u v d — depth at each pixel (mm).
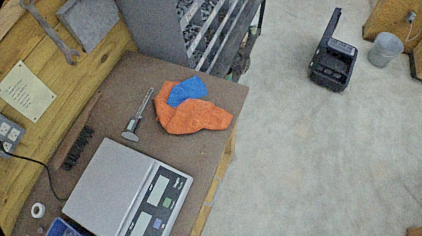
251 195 1496
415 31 1771
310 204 1443
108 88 877
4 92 515
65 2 612
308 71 1970
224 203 1481
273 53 2091
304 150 1625
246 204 1470
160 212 601
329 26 1610
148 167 618
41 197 676
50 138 728
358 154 1582
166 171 643
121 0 784
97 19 703
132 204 577
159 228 586
